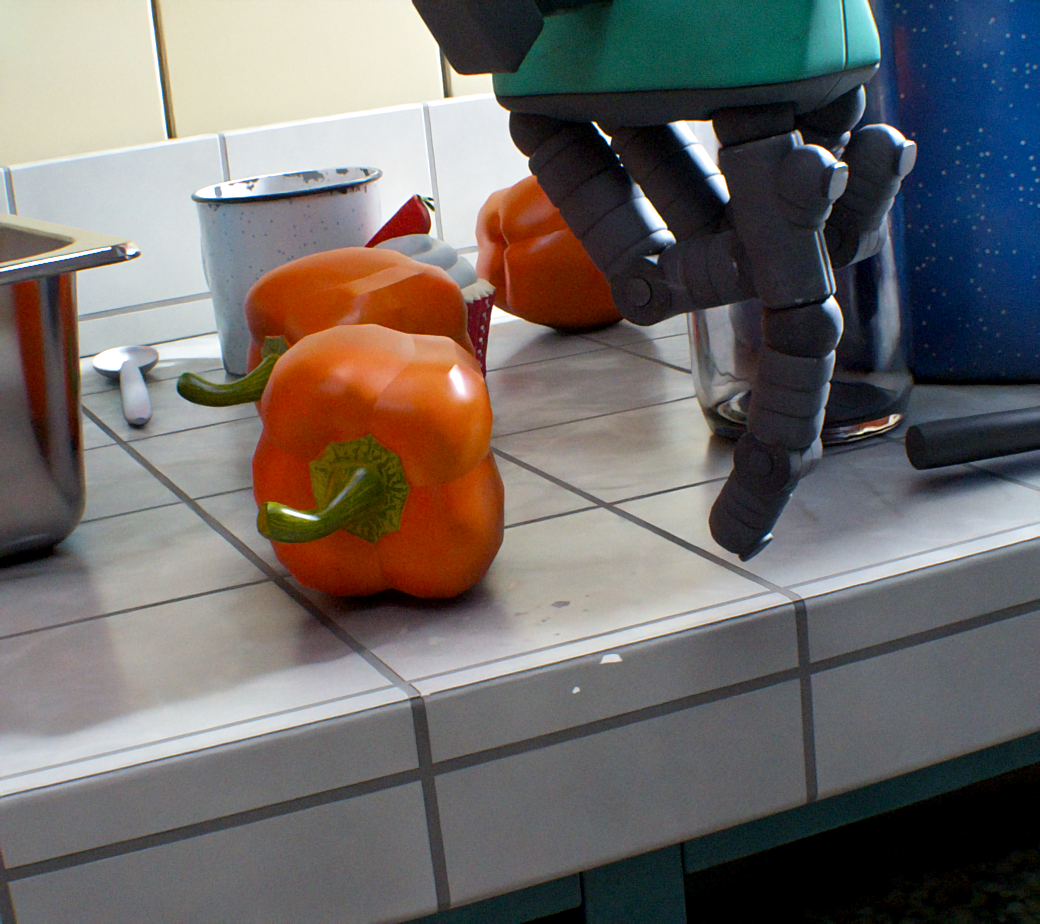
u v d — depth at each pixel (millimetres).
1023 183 721
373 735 500
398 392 554
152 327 1011
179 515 693
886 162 487
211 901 491
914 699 563
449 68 1075
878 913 993
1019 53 708
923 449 623
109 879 479
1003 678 575
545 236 895
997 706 576
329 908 504
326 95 1051
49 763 483
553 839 526
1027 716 581
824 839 1015
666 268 488
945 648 564
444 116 1050
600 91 477
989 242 731
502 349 908
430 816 510
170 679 533
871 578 553
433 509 554
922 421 710
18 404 632
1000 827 1067
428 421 552
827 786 557
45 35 987
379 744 501
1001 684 575
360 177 938
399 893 511
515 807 519
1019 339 738
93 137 1007
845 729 556
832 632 548
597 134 501
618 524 628
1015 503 605
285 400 552
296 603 586
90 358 998
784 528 606
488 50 433
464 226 1066
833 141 497
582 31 474
